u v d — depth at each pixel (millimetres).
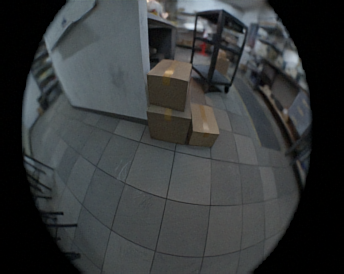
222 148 788
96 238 325
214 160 723
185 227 449
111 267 225
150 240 395
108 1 231
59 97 1546
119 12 294
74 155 670
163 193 584
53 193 374
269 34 929
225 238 361
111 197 530
